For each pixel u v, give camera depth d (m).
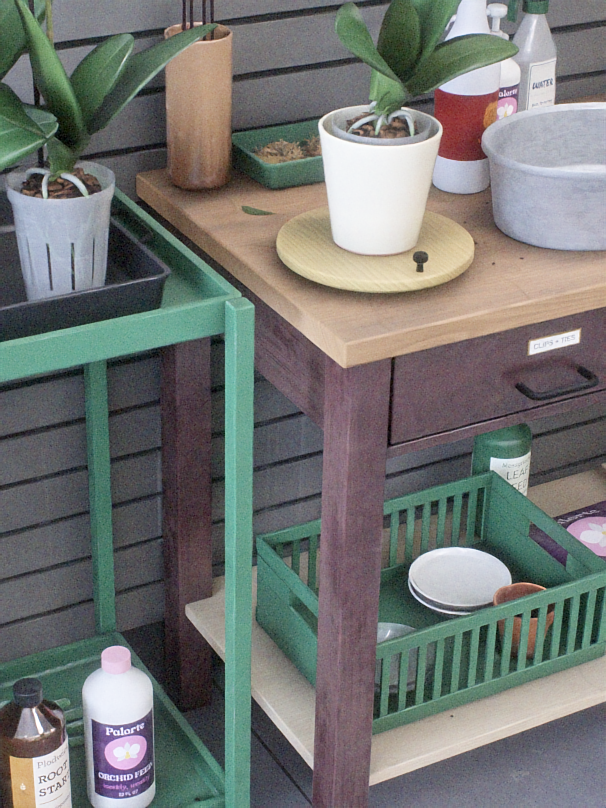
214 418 2.532
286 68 2.342
